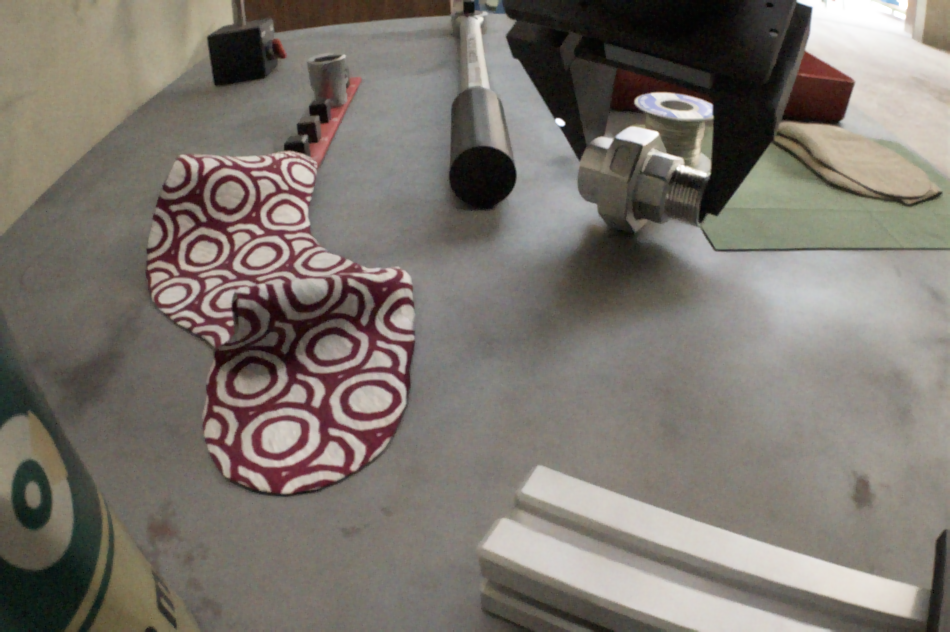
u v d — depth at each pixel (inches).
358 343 9.30
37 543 2.98
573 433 7.91
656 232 11.91
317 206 13.14
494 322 9.78
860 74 159.61
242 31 21.24
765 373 8.64
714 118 8.87
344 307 9.30
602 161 11.32
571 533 5.58
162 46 23.56
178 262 11.21
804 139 14.48
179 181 11.18
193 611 5.74
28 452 3.07
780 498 6.84
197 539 6.53
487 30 26.83
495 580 5.39
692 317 9.76
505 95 18.89
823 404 8.05
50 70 15.45
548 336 9.48
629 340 9.35
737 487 7.05
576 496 5.68
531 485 5.81
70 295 10.76
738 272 10.77
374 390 8.48
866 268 10.85
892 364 8.61
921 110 135.15
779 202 12.95
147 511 6.80
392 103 18.62
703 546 5.13
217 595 5.95
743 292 10.27
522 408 8.30
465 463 7.56
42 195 15.18
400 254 11.44
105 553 3.79
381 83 20.54
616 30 7.96
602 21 8.09
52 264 11.81
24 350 9.35
